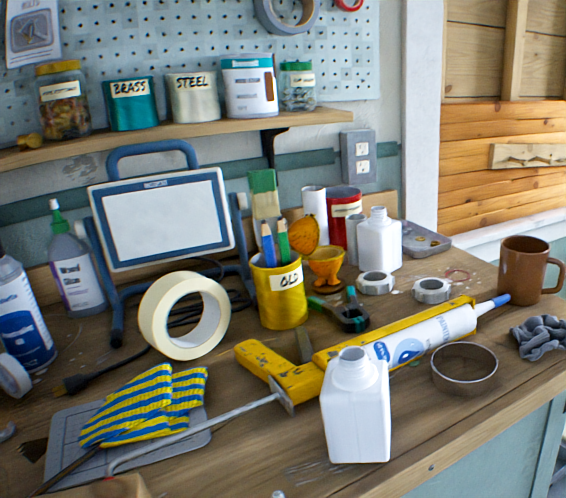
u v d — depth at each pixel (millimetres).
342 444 413
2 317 453
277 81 768
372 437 412
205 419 464
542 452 777
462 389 521
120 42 579
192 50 655
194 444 431
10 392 450
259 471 414
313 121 735
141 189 559
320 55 799
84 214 658
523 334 618
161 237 599
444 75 1048
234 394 507
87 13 528
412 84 958
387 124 981
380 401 390
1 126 504
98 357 544
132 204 559
